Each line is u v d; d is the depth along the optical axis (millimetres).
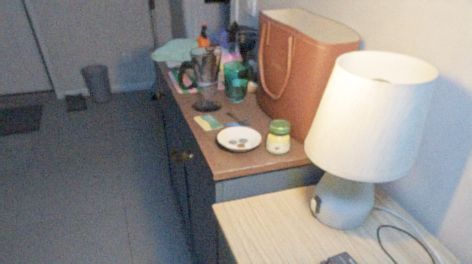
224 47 1418
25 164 2317
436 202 679
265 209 741
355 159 542
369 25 753
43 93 3188
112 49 2985
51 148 2472
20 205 1994
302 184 874
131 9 2830
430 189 686
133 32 2946
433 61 621
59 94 3089
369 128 510
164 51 1309
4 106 2993
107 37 2912
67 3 2675
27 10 2621
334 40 786
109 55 3009
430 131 658
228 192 815
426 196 699
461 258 650
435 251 652
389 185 796
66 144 2516
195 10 2346
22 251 1726
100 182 2167
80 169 2274
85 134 2630
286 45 764
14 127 2691
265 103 947
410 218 722
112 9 2790
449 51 588
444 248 658
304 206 749
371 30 750
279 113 884
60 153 2422
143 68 3168
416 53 652
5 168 2279
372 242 669
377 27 732
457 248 654
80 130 2677
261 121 940
